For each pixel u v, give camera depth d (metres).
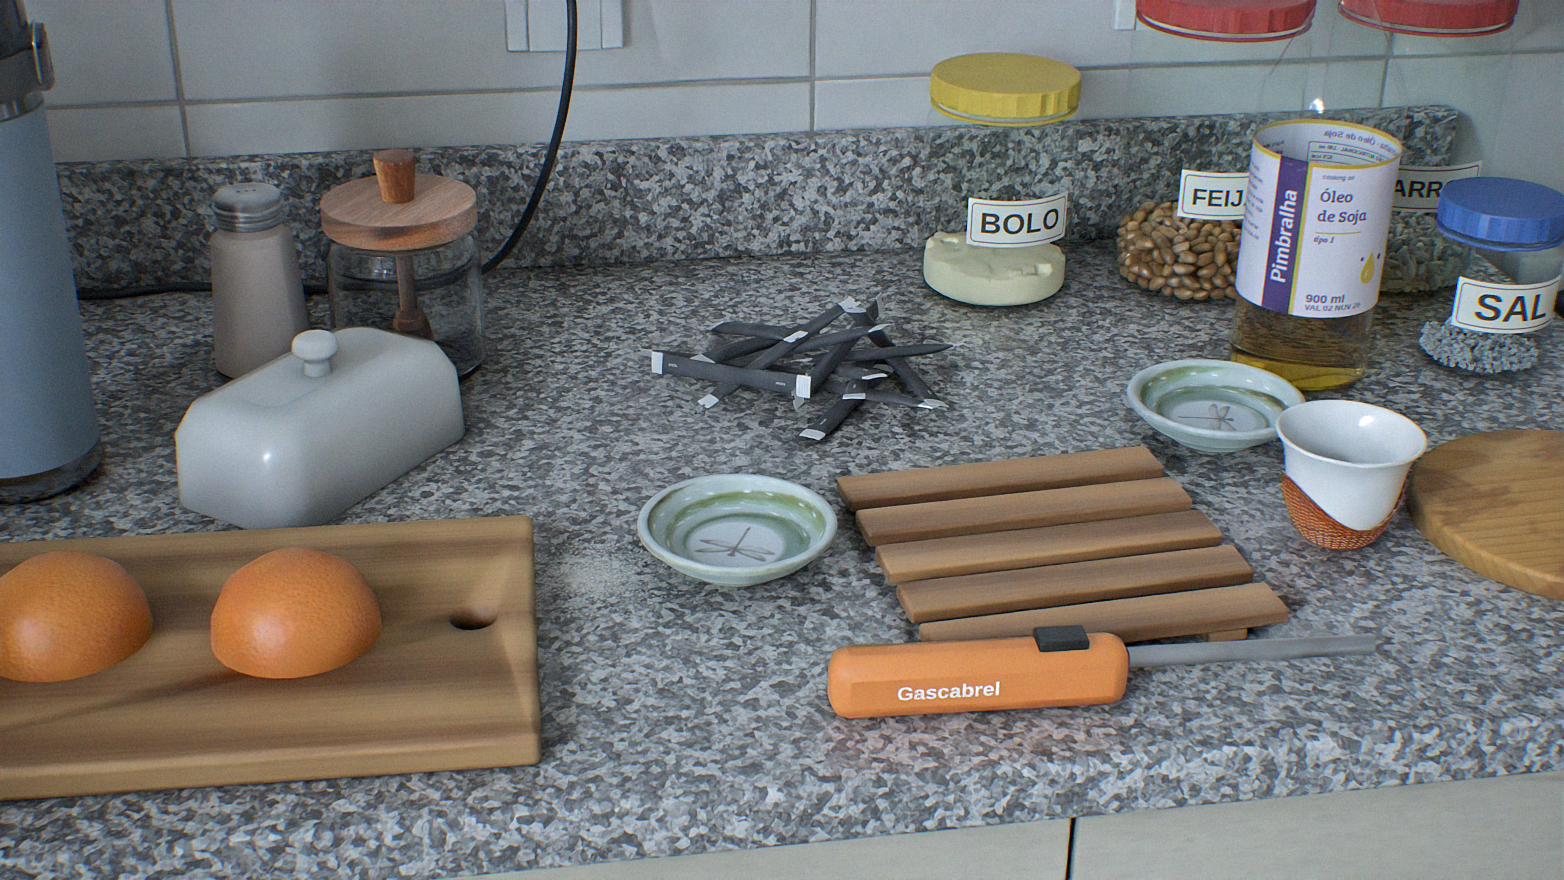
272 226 1.105
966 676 0.838
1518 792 0.916
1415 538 0.992
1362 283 1.112
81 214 1.236
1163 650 0.854
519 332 1.208
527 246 1.294
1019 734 0.839
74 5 1.205
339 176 1.252
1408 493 1.023
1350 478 0.944
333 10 1.232
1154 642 0.904
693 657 0.889
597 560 0.964
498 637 0.872
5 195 0.936
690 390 1.137
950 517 0.978
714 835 0.807
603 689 0.865
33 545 0.940
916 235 1.336
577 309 1.241
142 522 0.993
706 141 1.288
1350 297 1.113
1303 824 0.903
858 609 0.927
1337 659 0.893
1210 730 0.843
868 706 0.839
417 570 0.923
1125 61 1.333
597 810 0.792
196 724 0.811
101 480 1.033
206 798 0.794
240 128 1.256
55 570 0.851
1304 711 0.856
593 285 1.276
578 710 0.851
